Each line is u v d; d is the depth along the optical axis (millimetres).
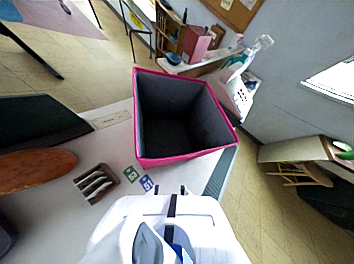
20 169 248
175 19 1645
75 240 266
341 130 1439
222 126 288
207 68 948
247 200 1407
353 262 1511
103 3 2870
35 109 275
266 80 1506
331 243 1534
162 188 363
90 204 294
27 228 263
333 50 1181
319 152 1365
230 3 1378
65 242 263
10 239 239
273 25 1271
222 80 574
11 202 274
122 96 1592
